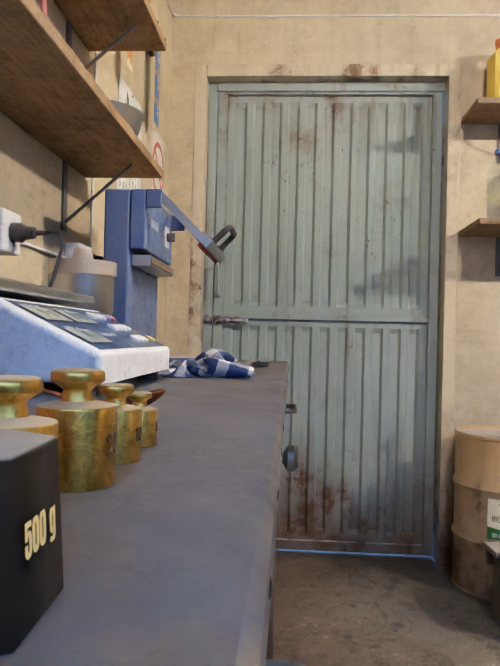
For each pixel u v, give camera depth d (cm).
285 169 276.3
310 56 267.3
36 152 131.8
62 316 64.5
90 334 62.1
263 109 278.0
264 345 276.2
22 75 98.7
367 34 265.9
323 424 275.4
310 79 270.8
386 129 274.3
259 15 268.1
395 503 272.6
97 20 146.5
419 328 272.1
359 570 253.8
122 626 12.5
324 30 267.0
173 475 26.2
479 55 262.8
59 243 146.1
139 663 11.1
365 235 274.7
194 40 270.5
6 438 13.5
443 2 264.0
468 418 261.8
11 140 120.1
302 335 276.3
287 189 276.9
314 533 274.1
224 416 46.0
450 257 262.6
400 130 274.4
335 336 274.4
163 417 44.6
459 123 262.9
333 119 275.8
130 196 133.8
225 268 277.6
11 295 69.6
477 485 228.6
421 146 273.4
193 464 28.5
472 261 262.3
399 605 221.1
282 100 276.7
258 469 27.8
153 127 237.9
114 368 60.3
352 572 251.4
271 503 23.2
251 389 70.7
